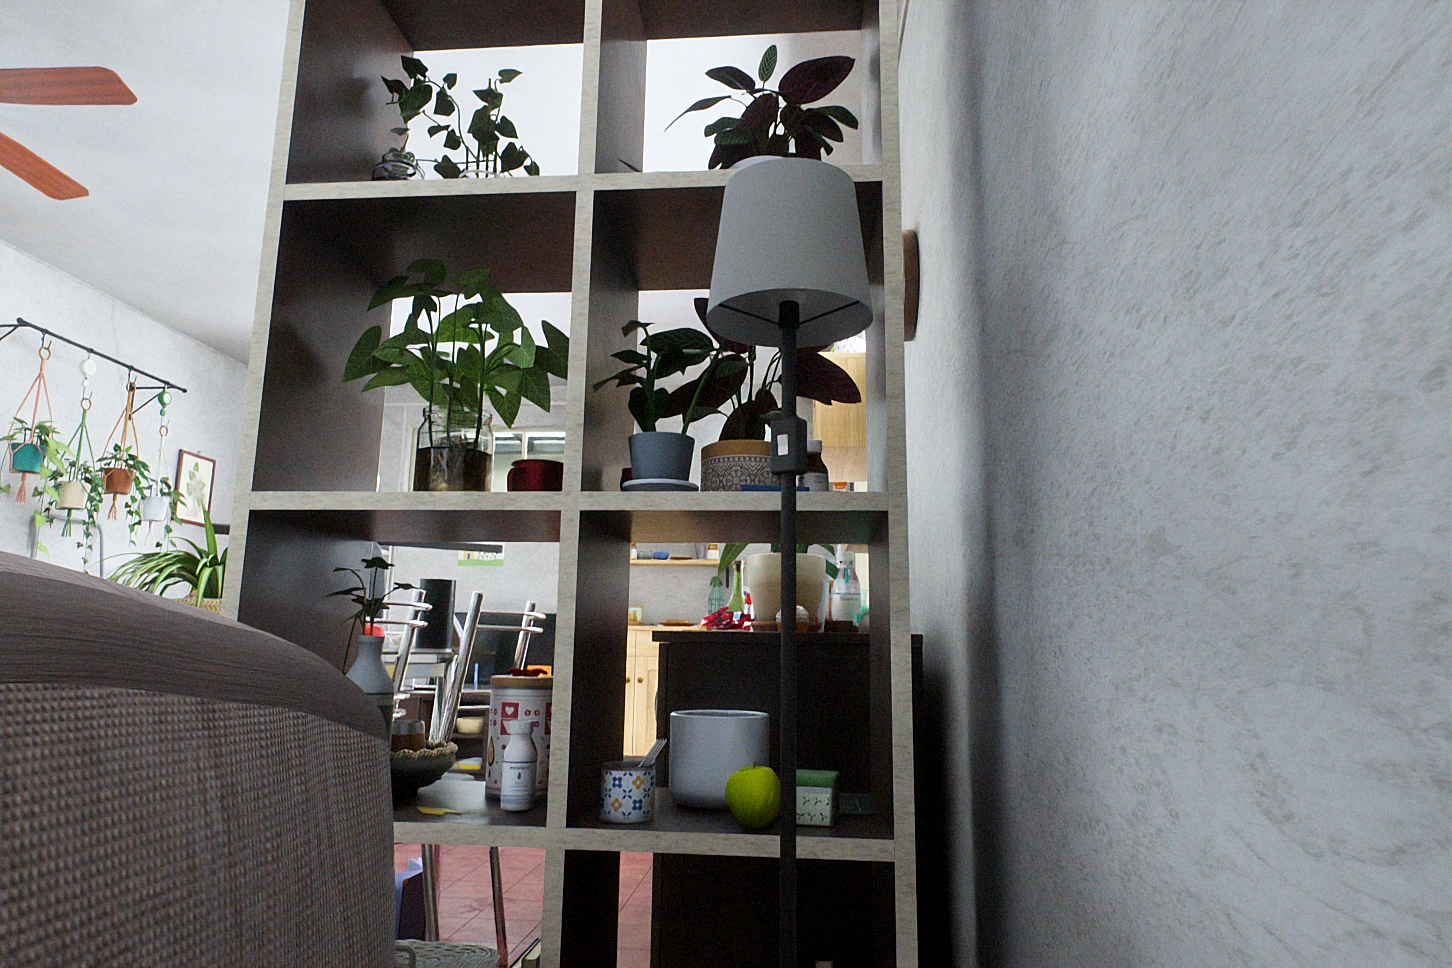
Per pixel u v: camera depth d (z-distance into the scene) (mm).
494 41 1758
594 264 1299
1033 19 1025
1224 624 562
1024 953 1070
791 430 942
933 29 1802
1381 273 410
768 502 1189
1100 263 795
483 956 1370
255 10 2467
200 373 5199
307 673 771
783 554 929
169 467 4944
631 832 1130
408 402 6013
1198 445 599
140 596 625
